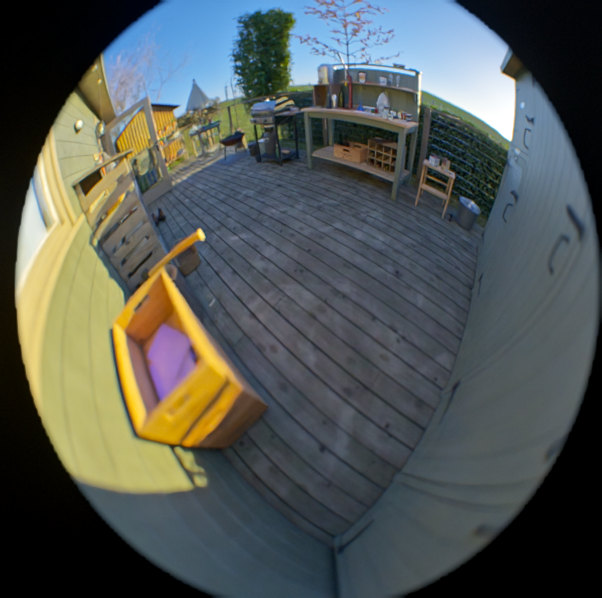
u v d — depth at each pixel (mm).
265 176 2644
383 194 2148
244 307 1371
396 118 1574
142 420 361
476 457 263
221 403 588
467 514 111
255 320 1306
